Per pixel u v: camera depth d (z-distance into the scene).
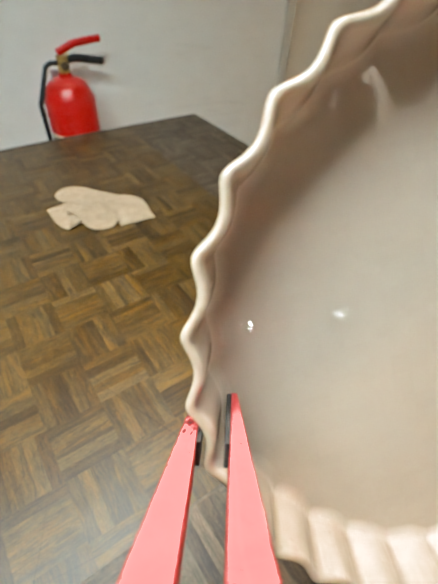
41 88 1.088
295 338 0.172
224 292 0.162
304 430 0.185
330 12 1.778
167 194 0.862
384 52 0.144
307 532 0.184
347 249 0.163
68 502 0.389
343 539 0.194
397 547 0.203
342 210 0.158
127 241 0.724
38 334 0.548
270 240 0.158
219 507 0.395
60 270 0.652
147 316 0.587
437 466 0.201
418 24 0.138
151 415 0.467
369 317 0.173
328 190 0.155
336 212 0.158
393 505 0.205
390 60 0.145
